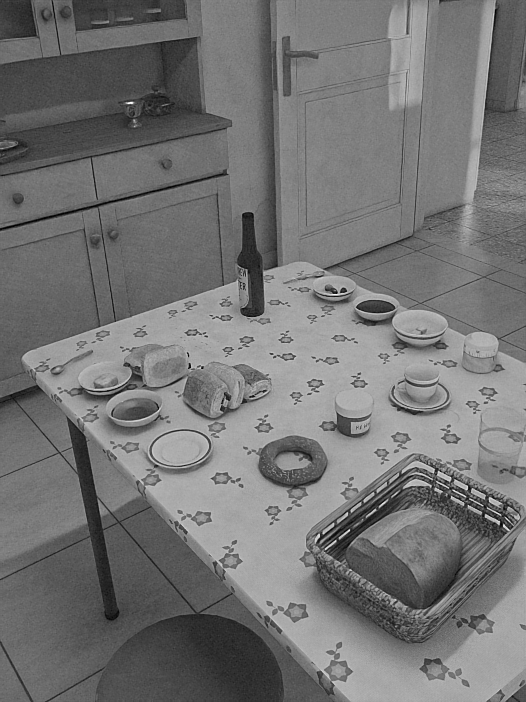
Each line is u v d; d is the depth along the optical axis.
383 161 3.690
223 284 3.087
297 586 0.992
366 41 3.349
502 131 5.850
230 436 1.285
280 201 3.377
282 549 1.051
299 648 0.909
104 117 2.909
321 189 3.501
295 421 1.315
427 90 3.758
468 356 1.422
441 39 3.836
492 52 6.286
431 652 0.896
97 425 1.328
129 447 1.269
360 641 0.914
